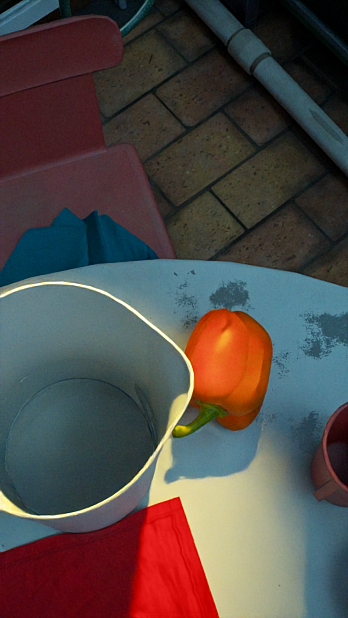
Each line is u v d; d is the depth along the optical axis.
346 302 0.705
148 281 0.713
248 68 1.610
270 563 0.631
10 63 1.092
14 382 0.610
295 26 1.695
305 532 0.639
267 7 1.712
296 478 0.654
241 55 1.610
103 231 1.222
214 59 1.667
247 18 1.644
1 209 1.237
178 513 0.643
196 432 0.667
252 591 0.624
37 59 1.101
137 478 0.456
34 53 1.092
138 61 1.666
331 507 0.646
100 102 1.633
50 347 0.592
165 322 0.699
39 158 1.243
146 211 1.232
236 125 1.615
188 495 0.649
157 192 1.563
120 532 0.636
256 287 0.710
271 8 1.713
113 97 1.637
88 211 1.236
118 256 1.208
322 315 0.701
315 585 0.626
